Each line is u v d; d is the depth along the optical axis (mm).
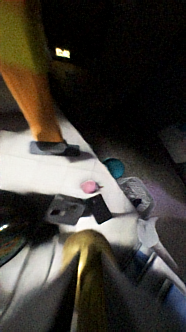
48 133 168
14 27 61
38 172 311
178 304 268
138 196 1077
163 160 1441
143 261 337
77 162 366
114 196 404
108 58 616
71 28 415
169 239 1250
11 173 284
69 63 461
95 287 52
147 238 397
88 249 78
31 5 57
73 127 389
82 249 79
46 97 109
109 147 1112
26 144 311
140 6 445
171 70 837
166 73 872
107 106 655
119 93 570
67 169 348
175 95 917
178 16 559
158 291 280
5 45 67
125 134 1239
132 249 388
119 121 1234
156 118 1176
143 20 502
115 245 373
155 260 321
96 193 376
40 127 151
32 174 304
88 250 78
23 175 295
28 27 63
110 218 359
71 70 459
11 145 295
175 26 608
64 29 409
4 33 63
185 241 1361
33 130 158
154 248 442
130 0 294
